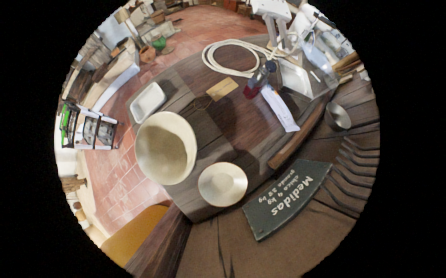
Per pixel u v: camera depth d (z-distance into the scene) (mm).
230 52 290
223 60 285
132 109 250
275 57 284
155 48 1173
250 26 1380
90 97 726
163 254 93
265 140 259
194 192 244
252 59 288
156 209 889
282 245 66
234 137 258
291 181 169
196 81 275
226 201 224
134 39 966
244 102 268
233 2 1115
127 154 1070
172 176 205
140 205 994
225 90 270
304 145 262
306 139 279
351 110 124
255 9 102
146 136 214
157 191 1029
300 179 152
